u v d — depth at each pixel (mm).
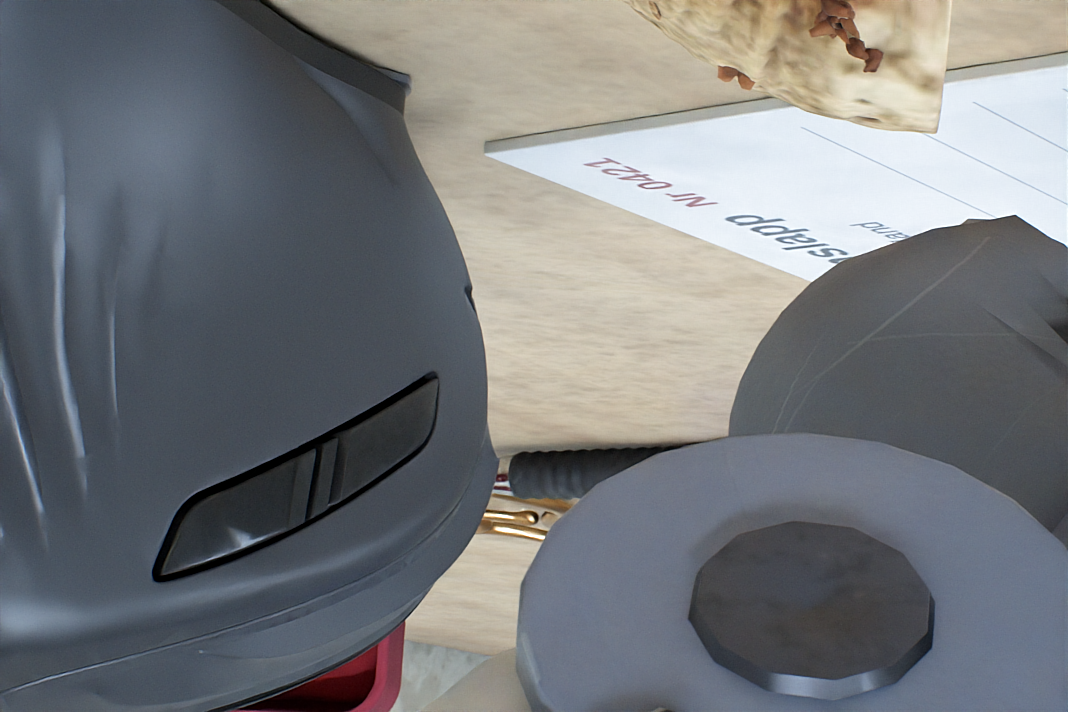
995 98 282
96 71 250
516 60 283
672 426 487
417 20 272
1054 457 101
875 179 315
